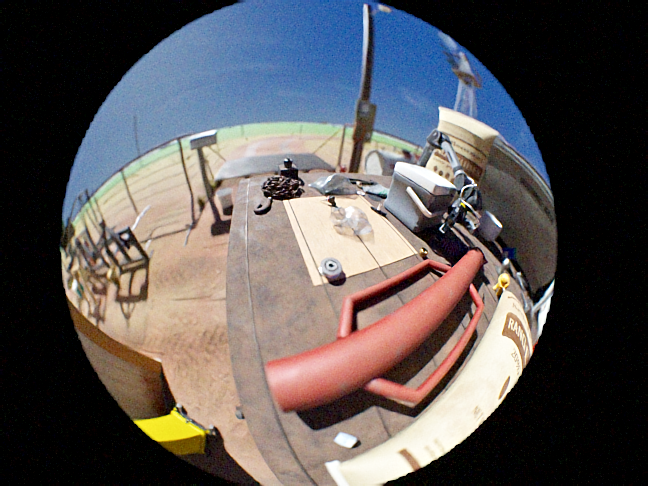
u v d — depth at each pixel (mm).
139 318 797
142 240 1610
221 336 980
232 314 258
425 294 235
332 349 171
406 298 303
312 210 533
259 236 423
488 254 448
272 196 598
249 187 660
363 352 157
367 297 289
